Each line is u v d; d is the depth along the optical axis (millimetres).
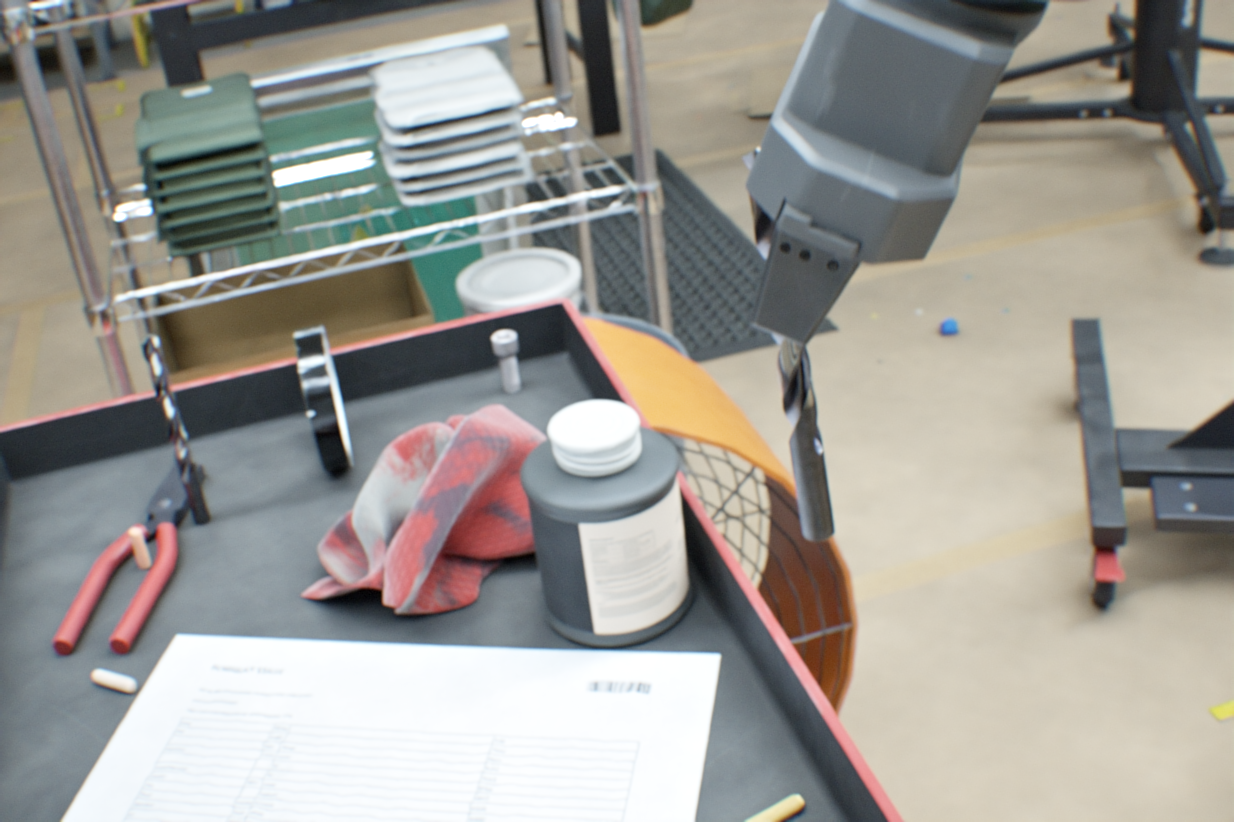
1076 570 2198
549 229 3535
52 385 3124
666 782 729
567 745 760
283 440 1071
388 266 2383
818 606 1483
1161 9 3364
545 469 806
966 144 387
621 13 1877
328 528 963
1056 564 2216
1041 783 1832
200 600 907
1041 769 1853
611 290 3198
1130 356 2733
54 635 890
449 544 902
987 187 3498
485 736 773
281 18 3679
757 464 1374
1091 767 1844
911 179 386
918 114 382
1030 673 2013
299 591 905
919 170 391
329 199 2417
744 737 752
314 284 2361
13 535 996
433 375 1114
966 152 3707
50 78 5383
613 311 3107
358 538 914
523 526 891
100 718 817
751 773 729
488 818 720
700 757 742
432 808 730
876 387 2736
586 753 753
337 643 855
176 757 781
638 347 1504
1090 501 2082
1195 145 3283
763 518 2410
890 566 2261
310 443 1063
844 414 2665
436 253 2541
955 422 2600
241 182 1940
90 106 2184
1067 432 2531
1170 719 1900
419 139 1978
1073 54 3530
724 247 3339
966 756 1890
